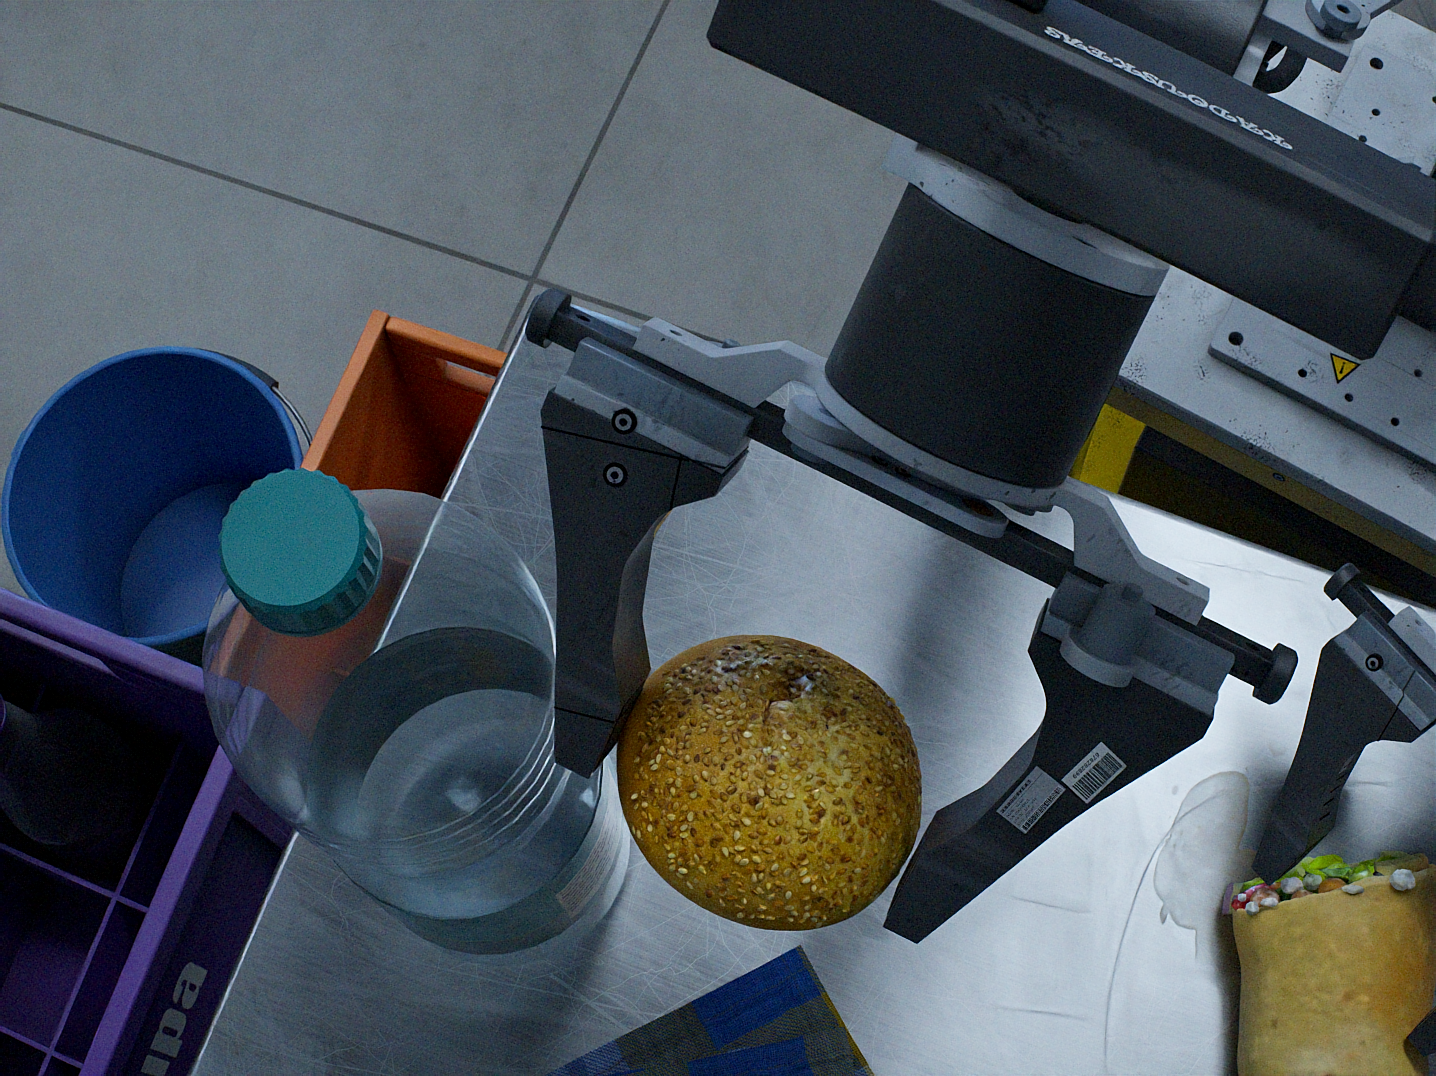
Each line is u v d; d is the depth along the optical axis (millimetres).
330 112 1832
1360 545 1414
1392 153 1250
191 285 1781
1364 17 405
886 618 771
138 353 1519
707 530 783
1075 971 727
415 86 1837
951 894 470
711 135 1812
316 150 1820
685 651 507
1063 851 741
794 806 472
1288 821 686
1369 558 1411
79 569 1606
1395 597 768
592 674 474
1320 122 359
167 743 1207
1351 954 680
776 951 733
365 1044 726
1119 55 348
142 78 1851
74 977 1252
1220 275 349
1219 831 742
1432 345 1209
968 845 466
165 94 1845
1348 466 1197
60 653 1044
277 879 746
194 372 1543
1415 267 338
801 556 779
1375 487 1192
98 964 1148
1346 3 402
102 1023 926
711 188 1795
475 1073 722
